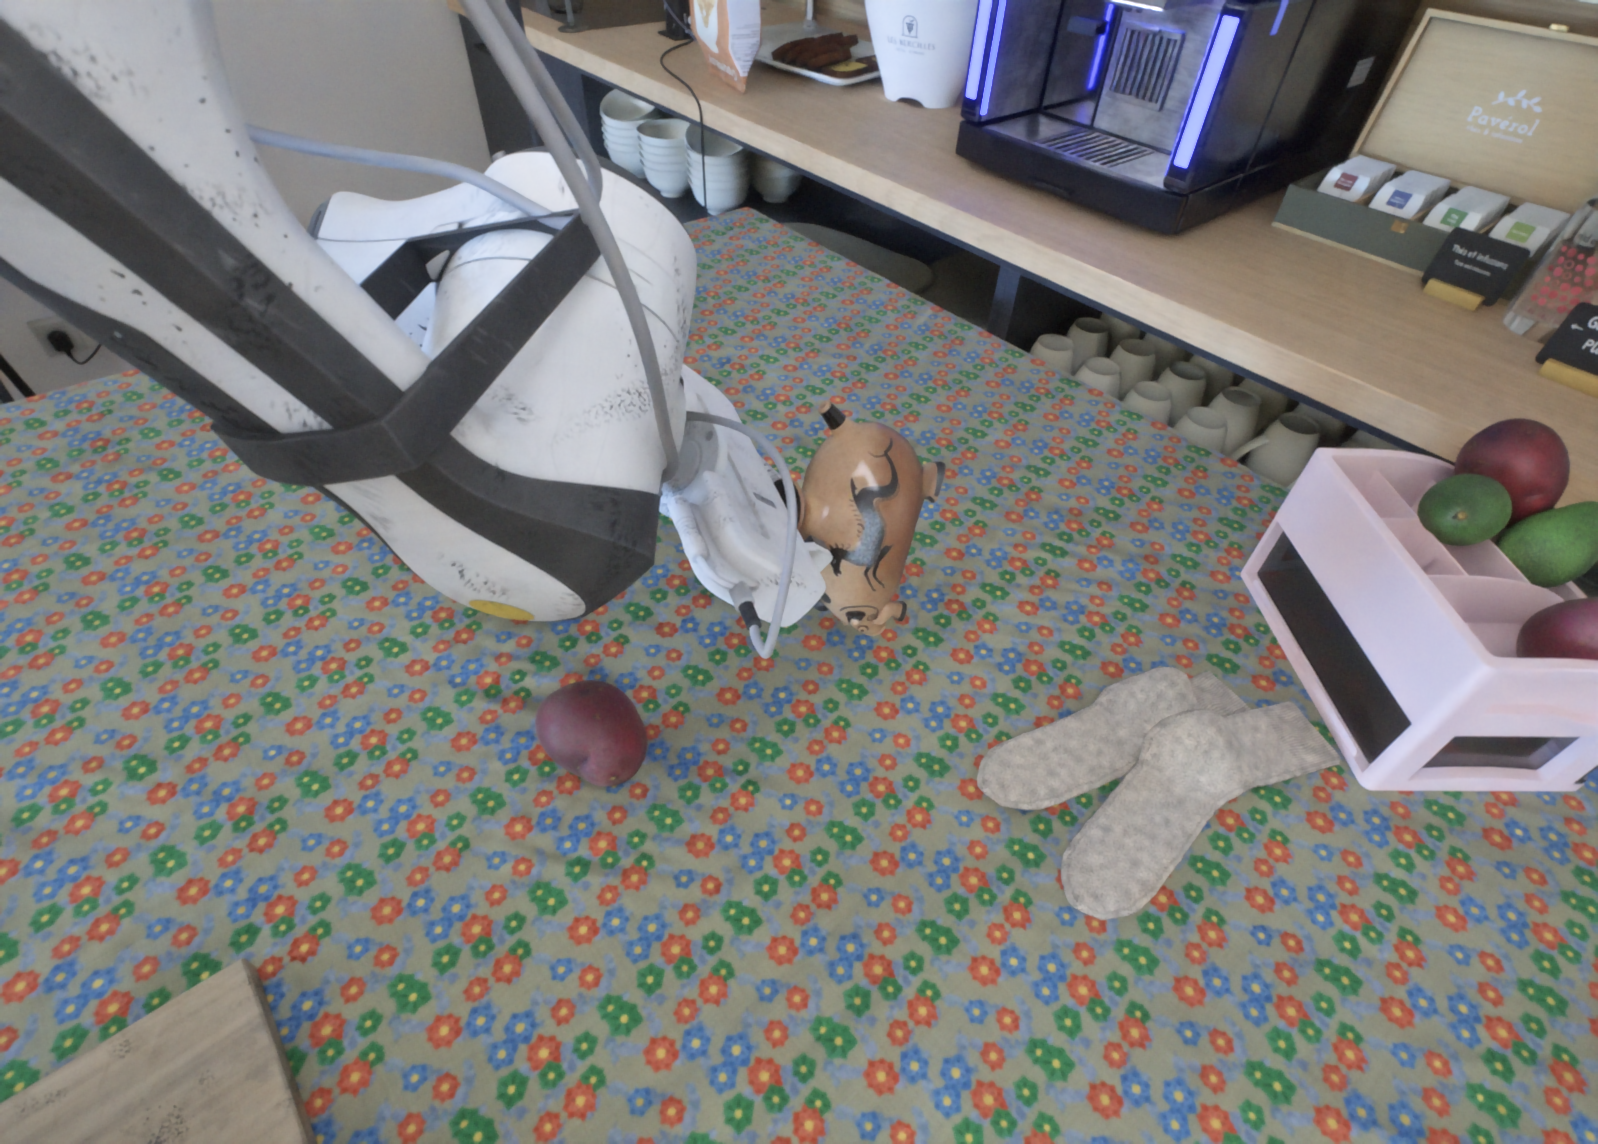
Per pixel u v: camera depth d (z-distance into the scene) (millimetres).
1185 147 1030
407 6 2101
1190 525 834
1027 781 599
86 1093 429
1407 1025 498
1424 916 548
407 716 627
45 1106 424
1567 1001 512
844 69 1625
